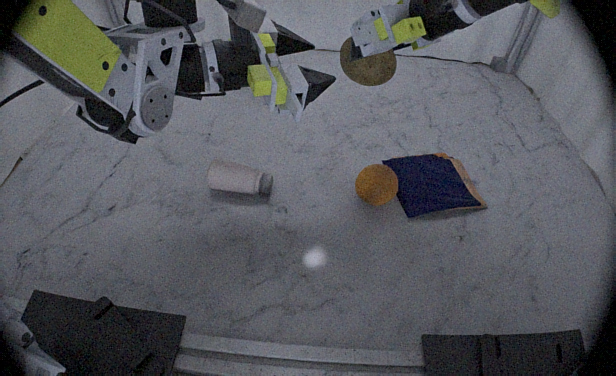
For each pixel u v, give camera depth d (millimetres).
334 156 583
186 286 403
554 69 697
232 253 438
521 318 371
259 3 814
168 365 295
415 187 514
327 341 358
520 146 616
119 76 221
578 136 617
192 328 365
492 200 511
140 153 584
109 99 219
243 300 391
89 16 730
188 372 318
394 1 792
